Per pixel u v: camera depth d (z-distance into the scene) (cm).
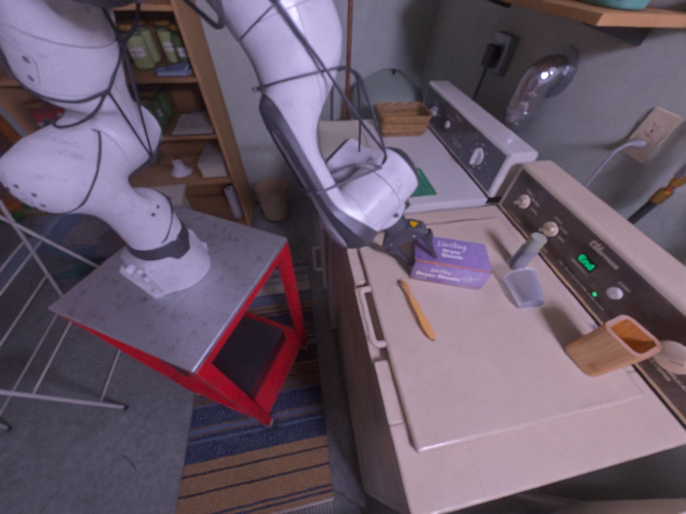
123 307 61.8
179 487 108.1
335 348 148.0
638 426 49.5
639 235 59.2
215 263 71.2
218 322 60.4
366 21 150.2
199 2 132.3
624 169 73.0
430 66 165.7
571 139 86.1
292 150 32.1
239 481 109.6
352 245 41.4
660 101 64.2
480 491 42.6
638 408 51.5
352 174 46.7
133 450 115.2
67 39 28.7
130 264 62.7
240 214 198.0
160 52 143.1
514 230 83.6
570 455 46.2
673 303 49.1
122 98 37.7
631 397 50.8
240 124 179.3
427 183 97.9
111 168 42.0
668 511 48.3
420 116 113.8
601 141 77.7
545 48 91.2
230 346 114.1
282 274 88.8
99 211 43.8
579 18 55.6
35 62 29.4
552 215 71.2
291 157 33.1
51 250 166.3
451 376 51.9
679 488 69.0
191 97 161.5
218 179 170.4
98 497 105.2
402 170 40.1
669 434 48.8
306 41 25.8
